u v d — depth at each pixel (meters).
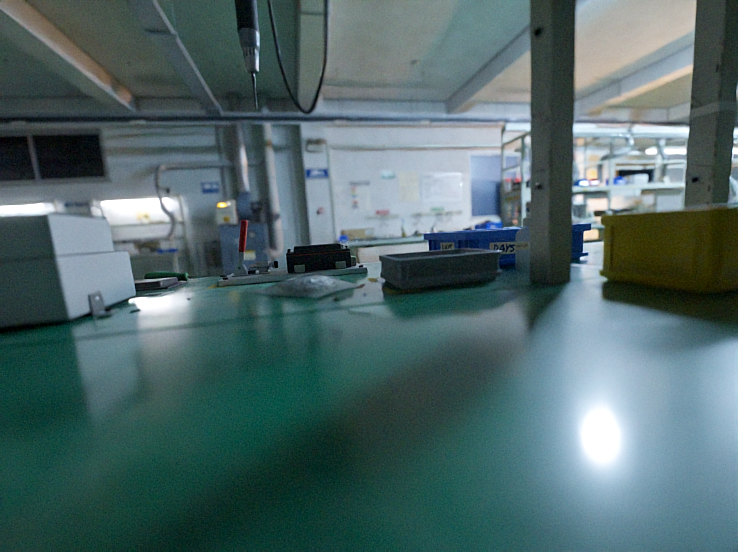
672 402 0.143
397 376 0.189
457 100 6.003
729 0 0.439
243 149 5.547
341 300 0.416
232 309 0.407
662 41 4.642
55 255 0.373
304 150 5.717
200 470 0.121
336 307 0.378
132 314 0.419
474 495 0.101
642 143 7.629
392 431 0.137
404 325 0.290
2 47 3.733
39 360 0.261
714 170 0.475
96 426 0.156
